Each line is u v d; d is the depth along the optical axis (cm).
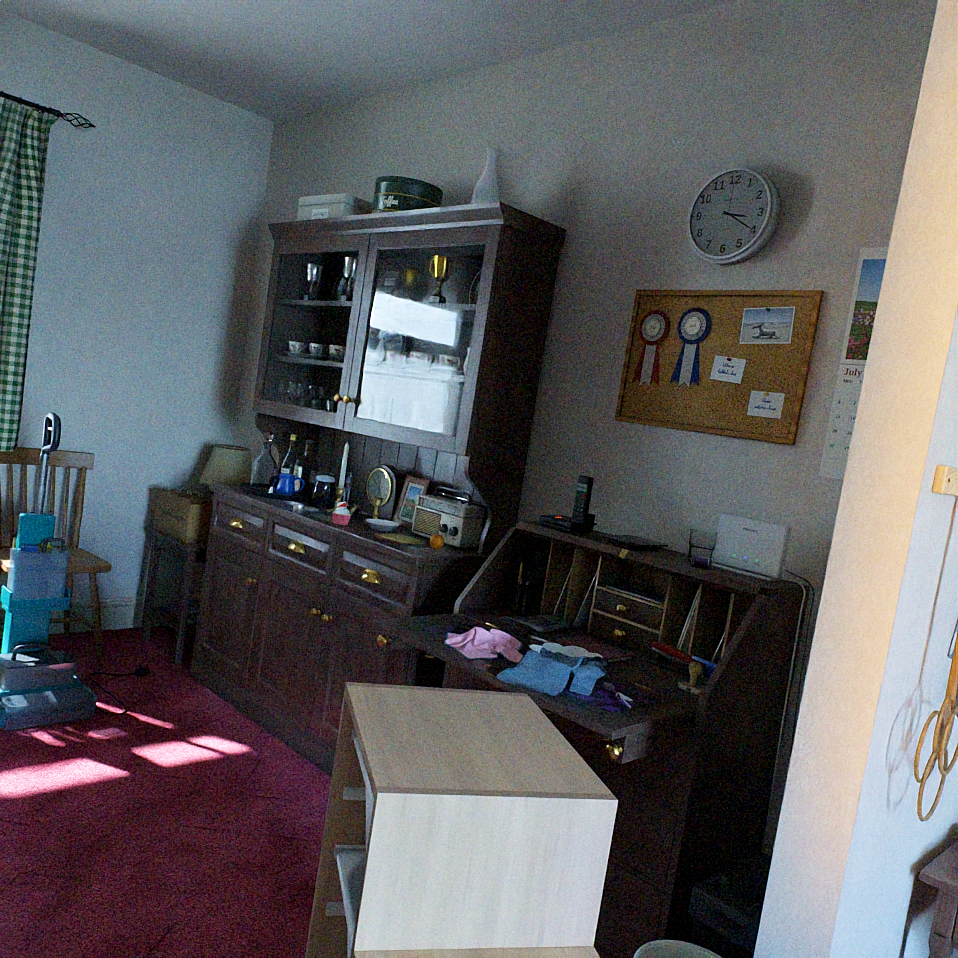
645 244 267.6
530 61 307.3
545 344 295.0
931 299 133.2
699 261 253.6
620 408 269.4
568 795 119.6
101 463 400.7
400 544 281.2
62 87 363.4
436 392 327.2
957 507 147.8
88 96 370.9
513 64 313.3
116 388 399.7
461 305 282.9
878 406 138.0
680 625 237.8
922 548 138.4
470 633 214.4
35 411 376.9
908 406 134.8
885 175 216.9
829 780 140.5
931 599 146.2
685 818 194.3
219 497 360.1
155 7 317.7
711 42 254.8
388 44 317.1
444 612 278.6
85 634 404.5
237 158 422.4
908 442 134.5
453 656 205.0
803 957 142.1
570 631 248.5
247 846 243.1
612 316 275.3
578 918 121.3
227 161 419.1
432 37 305.2
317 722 301.4
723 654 198.0
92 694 313.4
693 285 254.6
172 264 408.5
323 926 154.9
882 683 135.7
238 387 443.3
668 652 222.9
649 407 262.2
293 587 316.8
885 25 219.0
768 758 221.2
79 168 373.1
